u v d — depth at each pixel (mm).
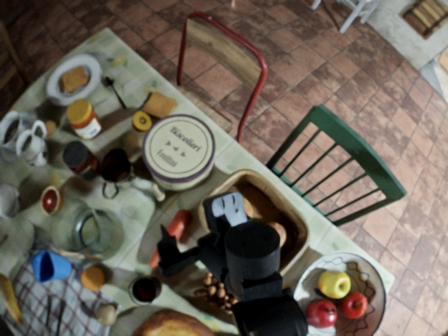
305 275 616
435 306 1817
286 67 1779
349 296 622
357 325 647
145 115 551
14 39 763
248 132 1523
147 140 482
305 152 1658
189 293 527
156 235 527
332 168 1716
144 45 1340
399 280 1725
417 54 2429
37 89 425
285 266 570
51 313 354
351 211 1694
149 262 505
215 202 286
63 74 453
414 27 2188
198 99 970
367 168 774
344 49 2119
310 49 1937
